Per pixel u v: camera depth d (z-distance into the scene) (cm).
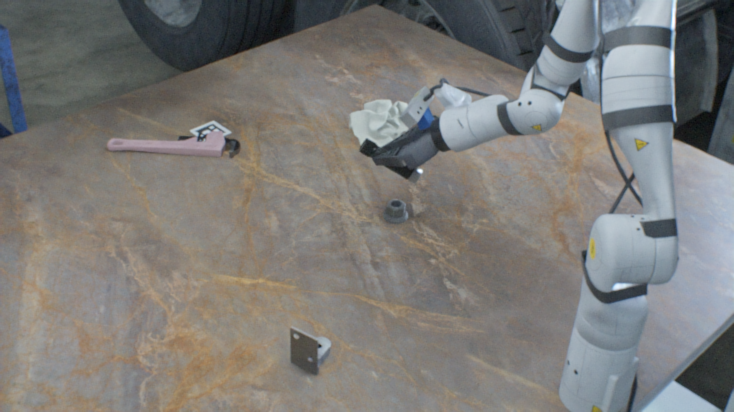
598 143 197.8
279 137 194.4
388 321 149.1
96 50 409.8
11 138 189.7
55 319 146.3
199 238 164.9
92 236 164.1
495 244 167.1
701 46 250.4
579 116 207.1
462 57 229.1
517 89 216.5
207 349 142.2
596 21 130.3
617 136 120.8
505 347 145.3
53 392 133.8
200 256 160.8
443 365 141.5
